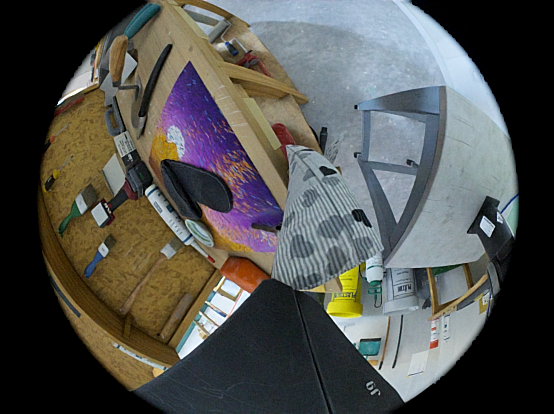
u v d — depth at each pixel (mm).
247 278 292
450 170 73
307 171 87
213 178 180
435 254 140
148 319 233
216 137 146
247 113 127
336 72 492
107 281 159
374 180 429
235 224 244
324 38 357
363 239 53
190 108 129
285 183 157
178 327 311
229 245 320
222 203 204
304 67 532
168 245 387
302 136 441
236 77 147
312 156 101
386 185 771
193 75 98
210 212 250
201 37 95
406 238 158
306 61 502
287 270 54
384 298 1068
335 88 559
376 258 1047
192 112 133
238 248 307
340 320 1167
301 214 68
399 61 259
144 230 362
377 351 545
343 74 484
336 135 735
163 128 167
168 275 393
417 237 146
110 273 185
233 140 142
